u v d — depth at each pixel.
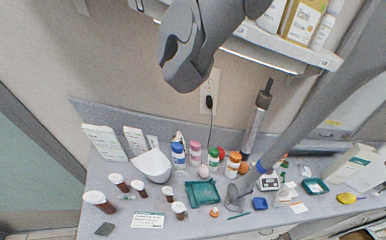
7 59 0.399
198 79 0.325
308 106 0.231
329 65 0.443
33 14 0.356
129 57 0.431
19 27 0.366
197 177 0.591
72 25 0.375
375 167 0.771
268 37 0.357
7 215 0.928
